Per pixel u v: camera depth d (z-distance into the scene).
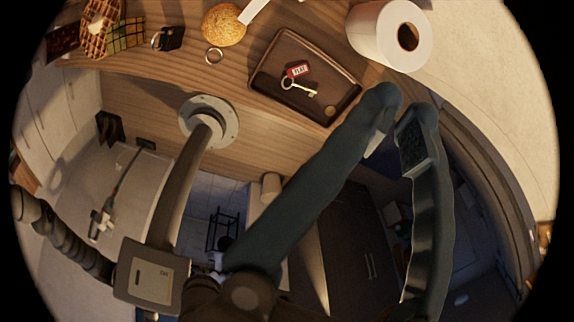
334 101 0.284
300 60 0.222
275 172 1.712
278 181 1.645
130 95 0.816
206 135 0.996
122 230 0.746
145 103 0.918
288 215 0.050
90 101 0.543
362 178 1.919
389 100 0.064
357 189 1.808
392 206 2.588
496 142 0.131
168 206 0.583
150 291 0.306
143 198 1.016
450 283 1.363
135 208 0.922
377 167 1.757
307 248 1.157
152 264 0.378
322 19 0.169
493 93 0.073
